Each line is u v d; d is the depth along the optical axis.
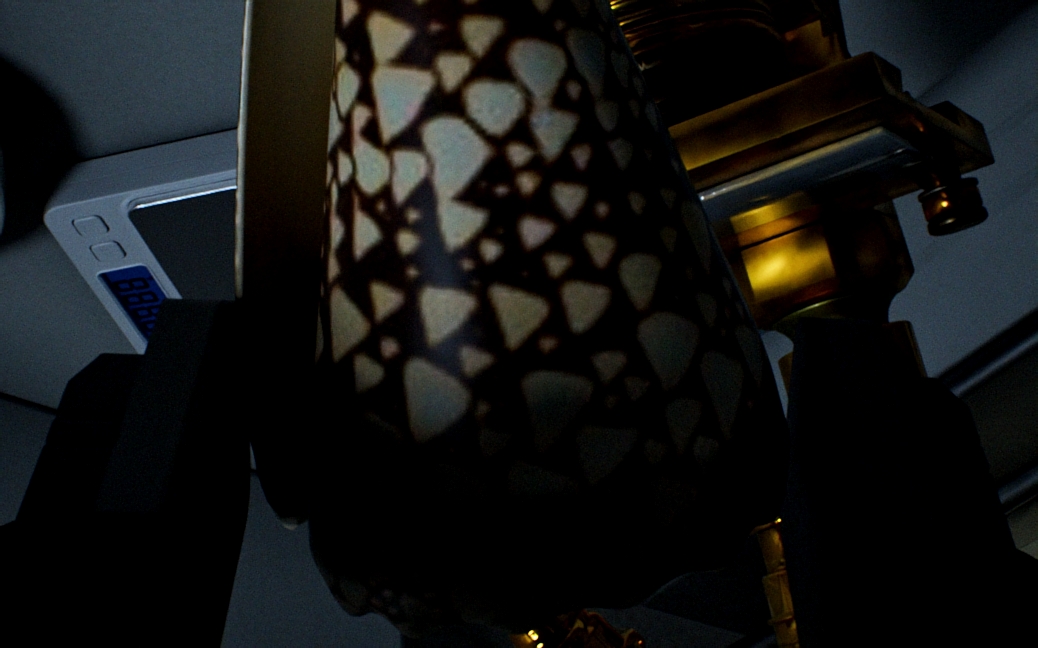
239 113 0.179
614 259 0.165
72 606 0.143
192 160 0.570
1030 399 0.672
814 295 0.416
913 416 0.178
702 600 0.773
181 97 0.563
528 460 0.163
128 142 0.577
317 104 0.185
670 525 0.166
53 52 0.546
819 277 0.413
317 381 0.175
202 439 0.164
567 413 0.163
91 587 0.145
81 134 0.573
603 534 0.164
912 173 0.377
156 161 0.573
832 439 0.167
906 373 0.422
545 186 0.163
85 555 0.146
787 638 0.361
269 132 0.182
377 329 0.167
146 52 0.548
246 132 0.180
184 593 0.158
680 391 0.166
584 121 0.165
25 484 0.662
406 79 0.163
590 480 0.163
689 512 0.166
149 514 0.155
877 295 0.427
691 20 0.364
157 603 0.143
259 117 0.180
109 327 0.648
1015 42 0.707
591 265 0.164
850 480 0.162
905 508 0.158
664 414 0.165
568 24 0.165
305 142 0.186
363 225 0.167
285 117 0.183
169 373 0.173
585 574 0.164
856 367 0.177
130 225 0.581
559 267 0.163
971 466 0.172
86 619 0.141
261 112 0.181
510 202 0.163
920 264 0.715
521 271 0.163
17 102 0.561
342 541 0.172
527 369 0.163
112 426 0.173
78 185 0.575
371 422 0.168
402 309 0.165
